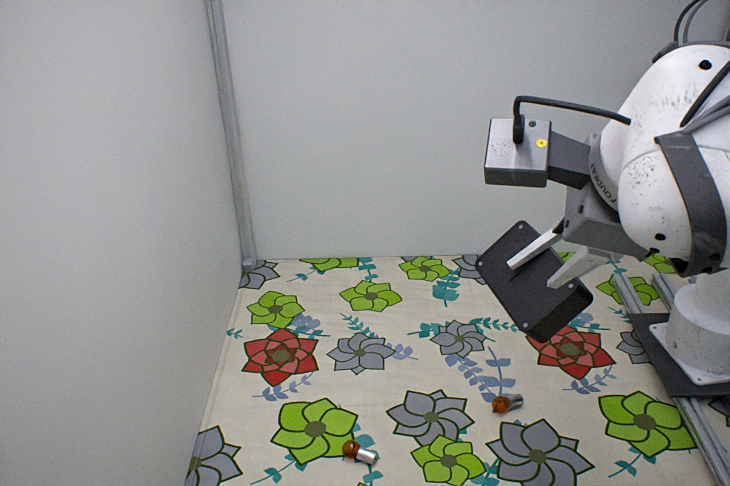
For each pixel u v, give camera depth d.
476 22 1.068
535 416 0.940
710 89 0.376
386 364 1.038
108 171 0.644
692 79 0.385
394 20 1.067
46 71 0.527
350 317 1.137
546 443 0.900
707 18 1.066
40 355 0.507
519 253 0.679
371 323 1.122
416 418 0.943
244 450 0.904
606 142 0.451
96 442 0.602
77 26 0.584
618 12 1.061
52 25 0.539
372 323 1.122
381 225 1.254
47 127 0.527
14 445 0.468
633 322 1.063
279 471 0.874
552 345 1.064
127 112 0.697
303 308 1.162
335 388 0.997
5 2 0.471
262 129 1.159
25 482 0.481
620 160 0.435
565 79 1.115
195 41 0.968
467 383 0.998
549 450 0.890
